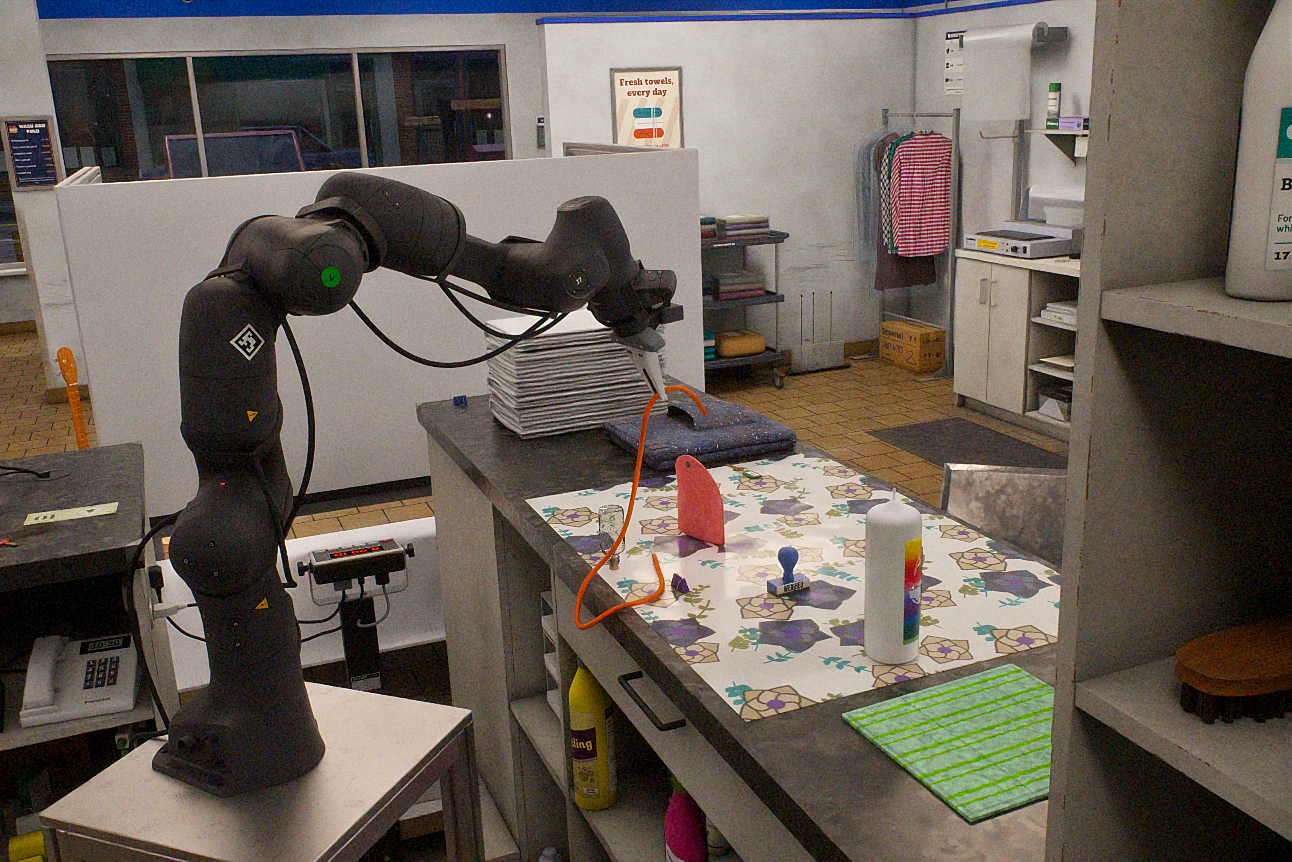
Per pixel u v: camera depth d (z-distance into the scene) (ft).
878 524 4.789
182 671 11.191
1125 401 2.714
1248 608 3.055
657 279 5.687
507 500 7.186
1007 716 4.484
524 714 8.034
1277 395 2.905
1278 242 2.355
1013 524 12.223
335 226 4.512
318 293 4.416
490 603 8.285
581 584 5.995
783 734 4.448
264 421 4.598
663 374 8.728
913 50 25.374
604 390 8.569
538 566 8.058
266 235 4.520
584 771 6.710
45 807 8.077
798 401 22.926
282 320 4.492
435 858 8.483
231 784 4.851
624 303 5.645
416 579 13.136
